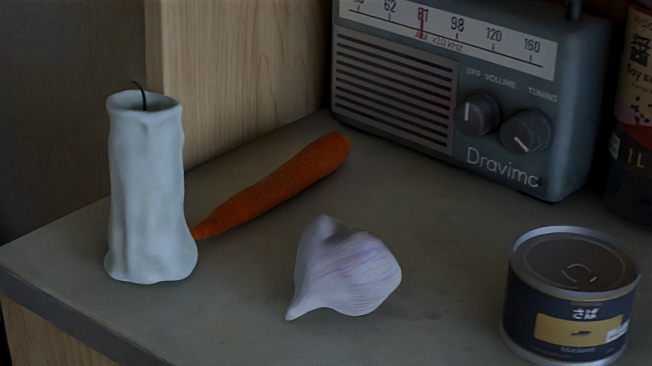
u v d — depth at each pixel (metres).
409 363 0.544
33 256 0.636
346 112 0.818
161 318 0.577
